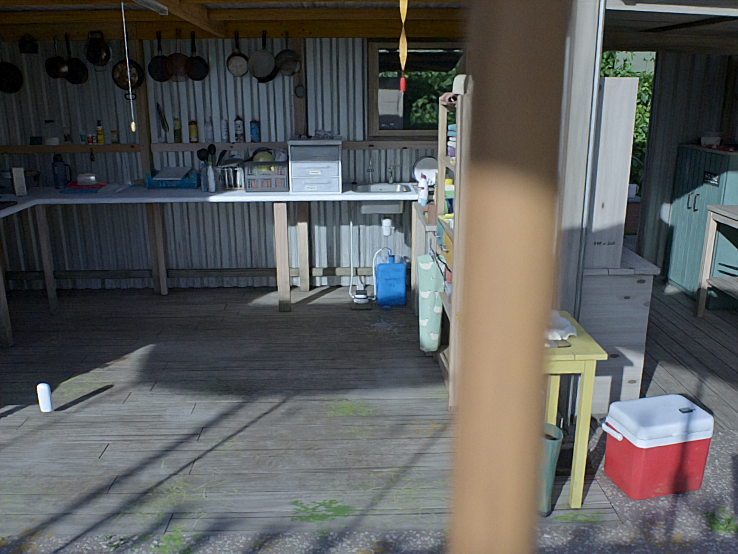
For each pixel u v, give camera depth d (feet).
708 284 15.810
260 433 10.822
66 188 16.192
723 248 16.139
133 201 15.504
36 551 8.025
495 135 0.708
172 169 17.139
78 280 18.236
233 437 10.700
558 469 9.579
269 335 15.044
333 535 8.350
